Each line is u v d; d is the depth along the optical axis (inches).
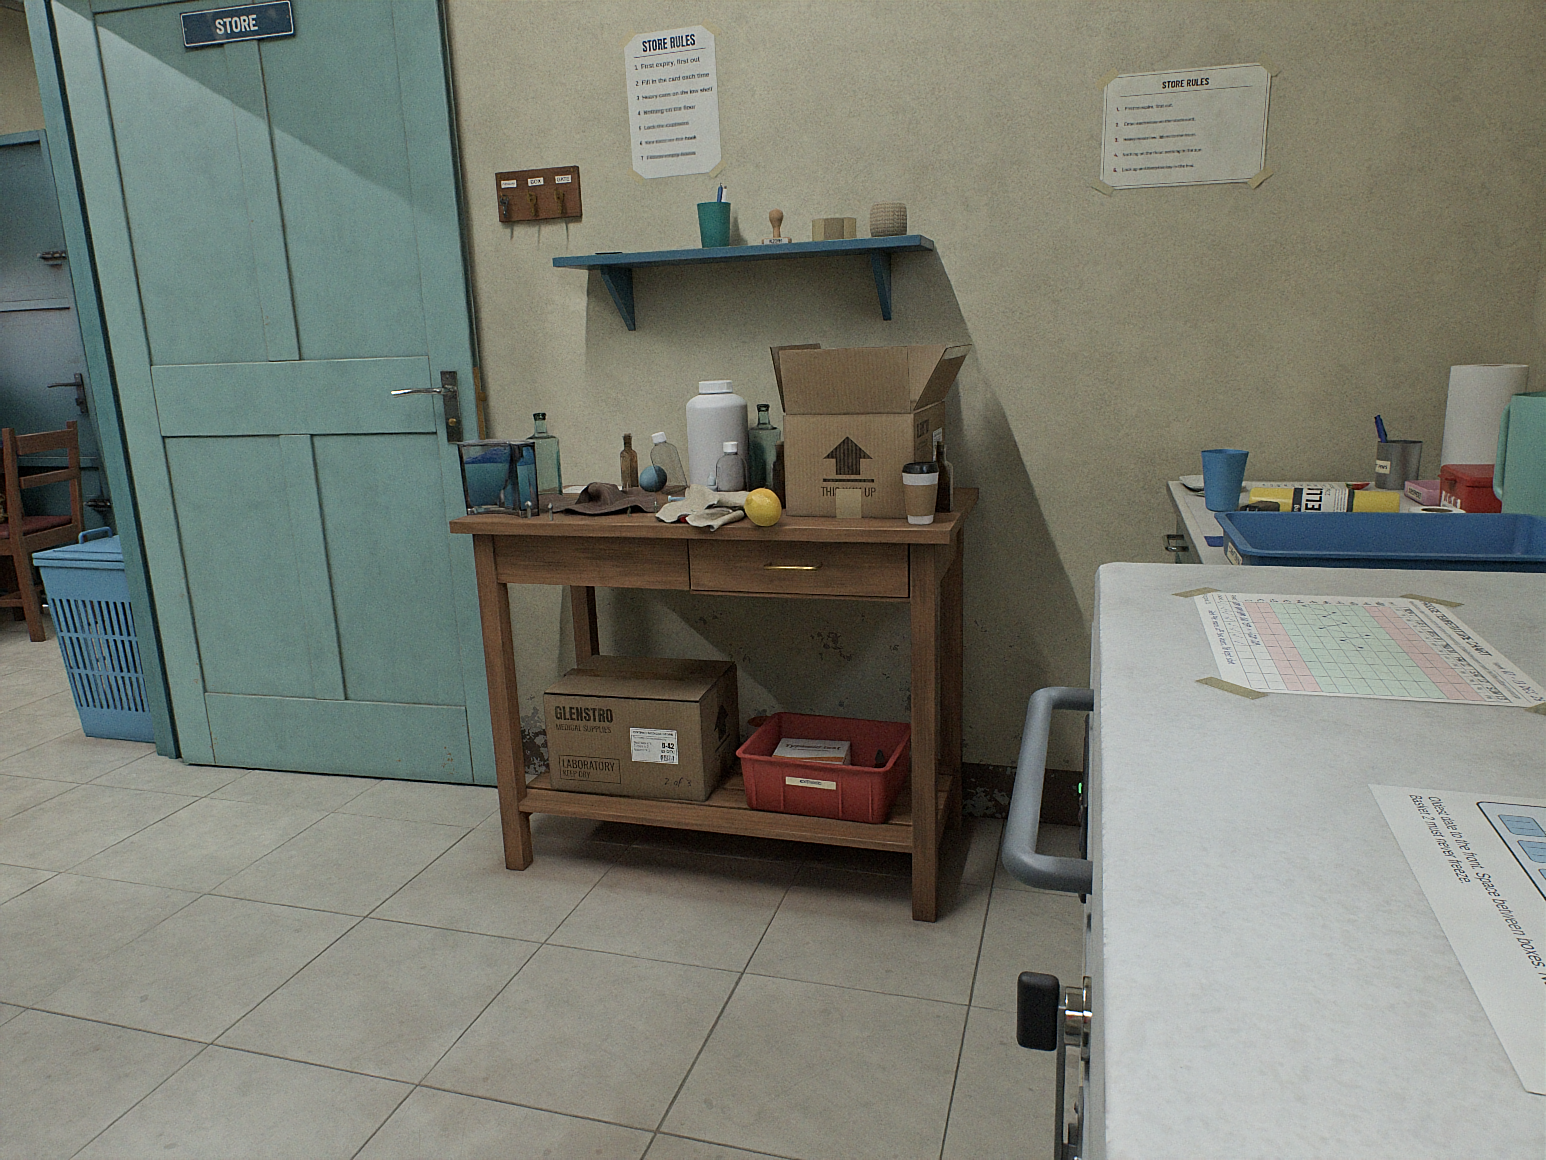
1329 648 33.33
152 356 106.08
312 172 97.42
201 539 109.71
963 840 93.25
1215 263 81.72
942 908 82.47
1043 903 82.63
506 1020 70.83
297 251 99.60
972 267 86.96
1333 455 82.36
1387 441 77.54
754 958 76.79
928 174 86.32
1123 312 84.41
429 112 93.13
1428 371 79.23
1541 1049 15.04
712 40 88.83
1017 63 82.57
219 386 104.64
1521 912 18.45
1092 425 87.03
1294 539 56.83
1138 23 79.57
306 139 96.82
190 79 98.22
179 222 101.90
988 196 85.37
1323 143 77.88
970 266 86.99
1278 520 56.90
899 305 89.35
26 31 207.47
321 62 94.79
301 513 105.71
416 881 89.69
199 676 113.45
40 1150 60.75
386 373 99.93
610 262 88.60
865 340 90.84
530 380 100.88
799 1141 59.27
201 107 98.60
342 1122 62.05
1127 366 85.23
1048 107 82.64
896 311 89.53
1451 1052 15.07
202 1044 69.54
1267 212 79.93
